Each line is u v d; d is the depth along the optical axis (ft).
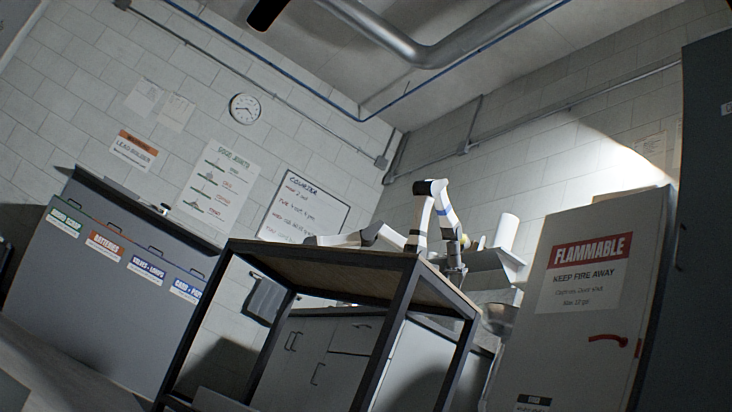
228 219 13.778
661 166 7.377
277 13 13.327
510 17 9.298
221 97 14.209
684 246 4.547
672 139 7.384
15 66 11.556
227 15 14.409
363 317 8.855
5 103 11.346
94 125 12.500
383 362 5.558
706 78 5.082
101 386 8.261
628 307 4.876
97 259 10.777
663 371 4.080
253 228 14.062
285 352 10.828
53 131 11.958
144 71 13.306
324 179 15.236
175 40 13.823
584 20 10.049
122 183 12.652
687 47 5.562
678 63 7.800
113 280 10.872
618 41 9.695
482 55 12.303
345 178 15.547
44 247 10.240
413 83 14.275
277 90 15.006
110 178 12.525
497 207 10.713
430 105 14.862
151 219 12.822
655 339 4.353
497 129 12.211
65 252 10.458
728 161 4.394
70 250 10.519
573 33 10.506
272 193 14.461
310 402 8.843
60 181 11.901
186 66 13.871
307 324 10.619
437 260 10.421
